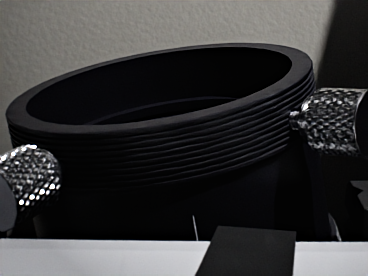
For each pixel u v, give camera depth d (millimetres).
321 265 118
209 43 217
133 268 115
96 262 116
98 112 203
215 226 157
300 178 168
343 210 232
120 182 153
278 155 162
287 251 117
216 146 154
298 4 219
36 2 207
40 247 120
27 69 210
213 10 216
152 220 155
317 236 174
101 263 116
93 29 211
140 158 152
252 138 157
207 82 208
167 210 155
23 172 146
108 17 211
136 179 153
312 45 222
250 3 217
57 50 210
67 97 197
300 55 185
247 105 155
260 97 158
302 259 120
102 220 157
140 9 212
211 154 154
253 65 200
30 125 162
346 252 122
